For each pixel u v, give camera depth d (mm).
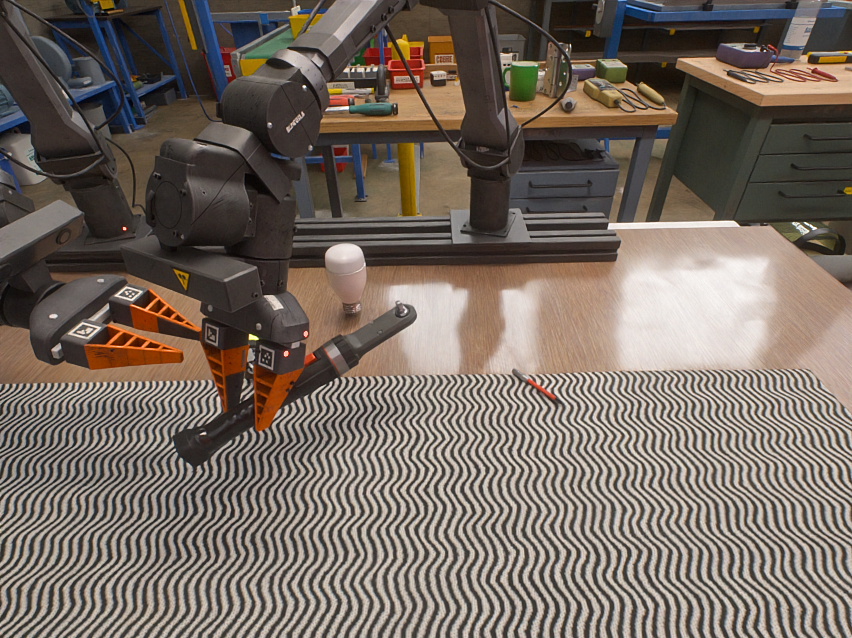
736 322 666
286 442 515
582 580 397
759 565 404
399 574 403
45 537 435
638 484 467
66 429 535
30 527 443
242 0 4559
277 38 2560
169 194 337
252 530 437
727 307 694
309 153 3482
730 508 445
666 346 629
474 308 704
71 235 465
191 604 388
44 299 442
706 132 1637
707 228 889
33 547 428
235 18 2985
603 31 2814
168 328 480
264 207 384
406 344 642
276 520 444
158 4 4567
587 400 555
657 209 1951
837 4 2780
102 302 472
